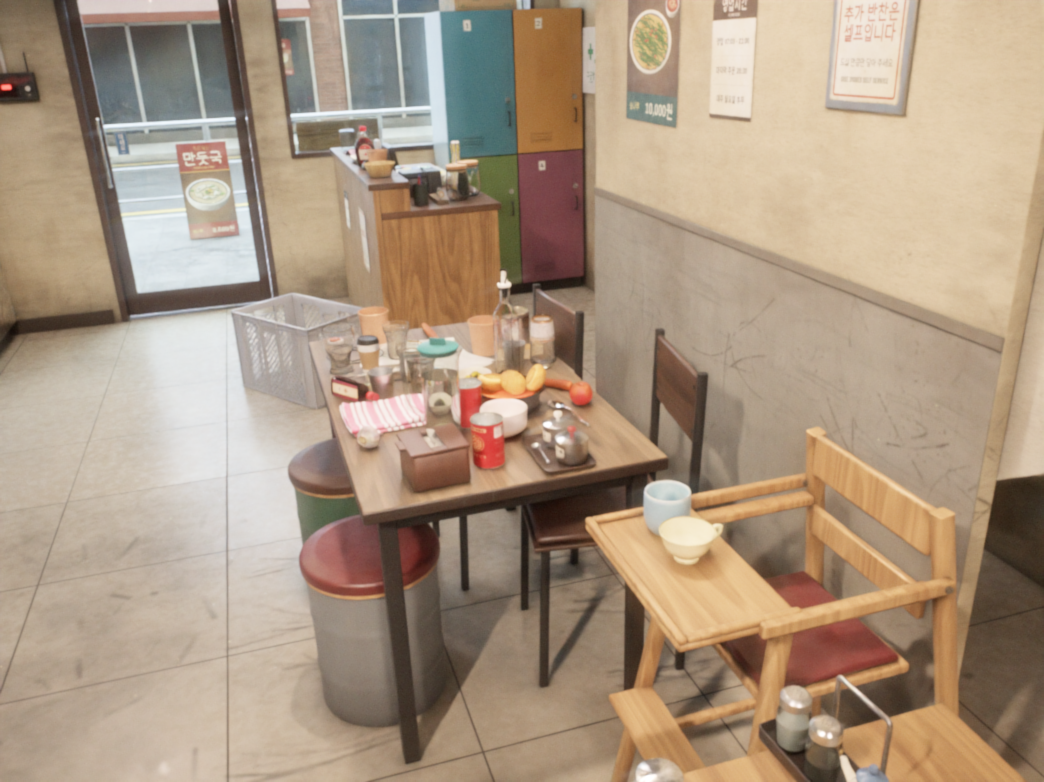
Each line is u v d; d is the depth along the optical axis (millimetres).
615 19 2841
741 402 2415
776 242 2147
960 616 1743
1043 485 2642
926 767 1142
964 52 1517
